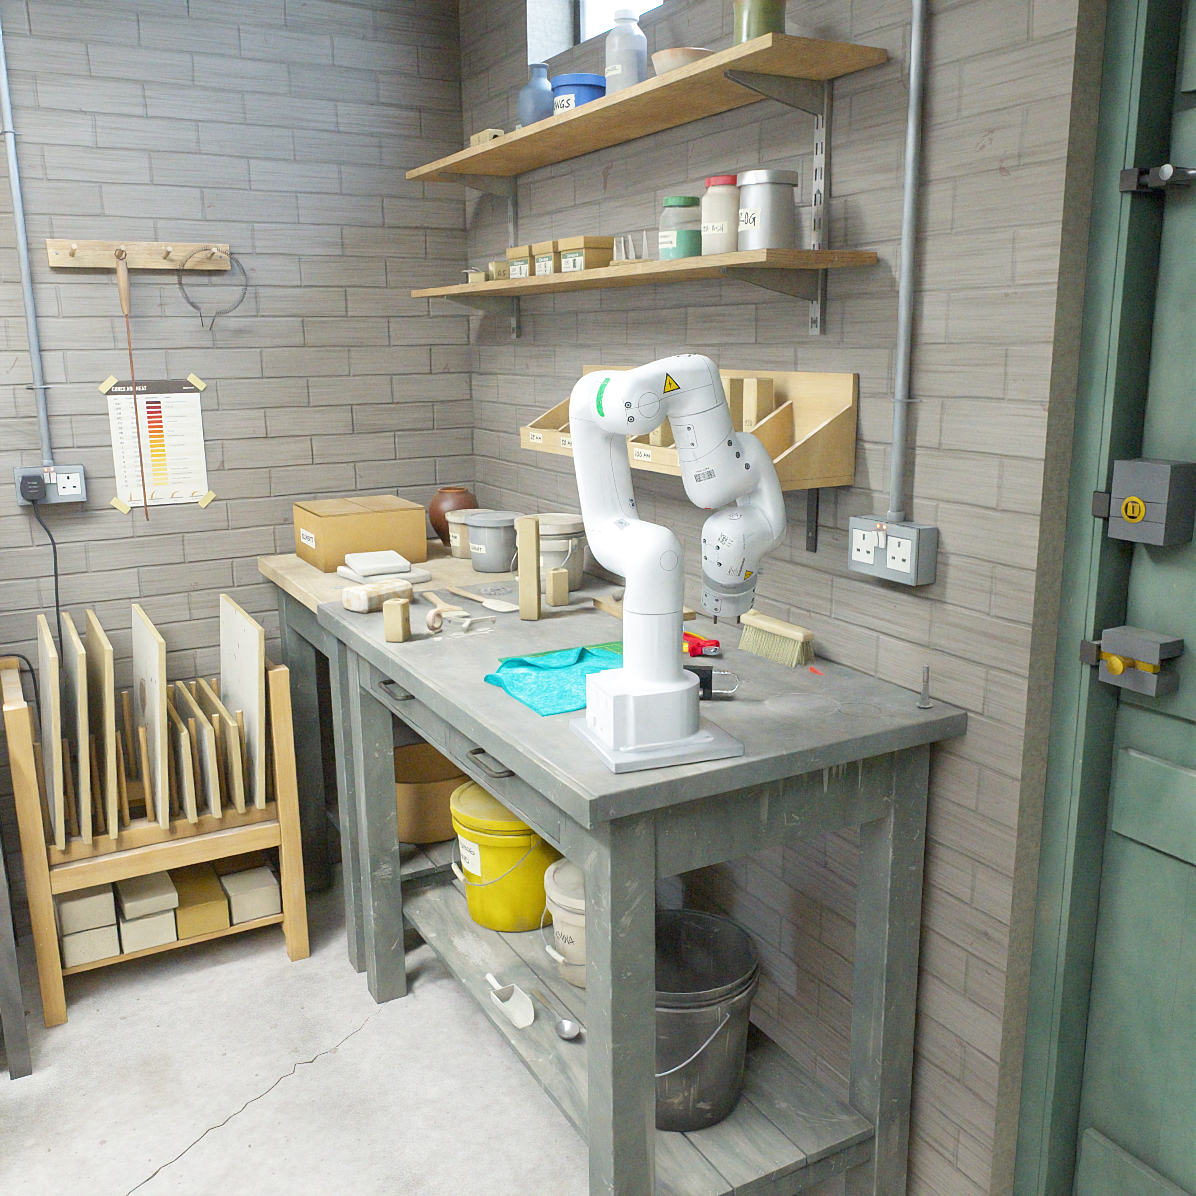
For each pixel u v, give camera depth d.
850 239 1.765
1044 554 1.529
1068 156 1.413
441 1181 1.989
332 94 2.814
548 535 2.407
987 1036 1.706
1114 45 1.393
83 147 2.575
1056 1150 1.703
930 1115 1.838
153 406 2.745
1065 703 1.571
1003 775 1.619
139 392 2.724
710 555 1.528
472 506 2.994
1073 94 1.397
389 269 2.964
